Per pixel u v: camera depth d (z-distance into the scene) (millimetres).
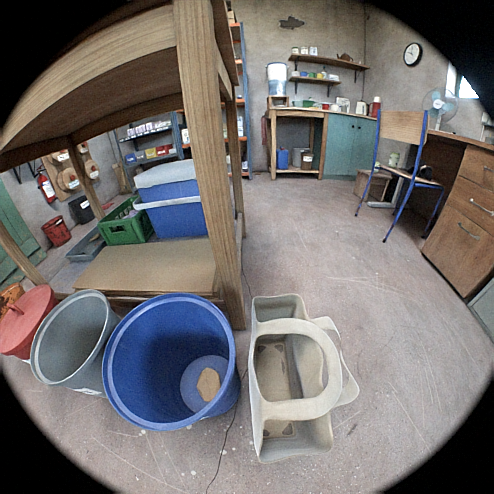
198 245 648
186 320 388
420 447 196
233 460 280
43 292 321
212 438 327
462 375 297
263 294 736
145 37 124
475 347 345
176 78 411
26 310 256
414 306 583
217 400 185
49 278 854
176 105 615
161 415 226
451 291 592
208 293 473
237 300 483
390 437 255
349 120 1564
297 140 2187
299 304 369
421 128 538
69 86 140
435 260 713
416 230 1066
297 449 189
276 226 1176
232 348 258
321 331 301
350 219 1218
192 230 747
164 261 584
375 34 952
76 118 432
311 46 1332
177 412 299
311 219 1235
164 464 254
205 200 293
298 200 1530
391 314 580
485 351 310
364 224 1154
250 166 2035
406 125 621
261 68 1569
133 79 323
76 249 724
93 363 226
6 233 339
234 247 370
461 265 537
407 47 696
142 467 234
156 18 108
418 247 902
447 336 433
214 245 357
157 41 132
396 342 485
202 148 237
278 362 504
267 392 428
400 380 377
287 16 1080
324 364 480
